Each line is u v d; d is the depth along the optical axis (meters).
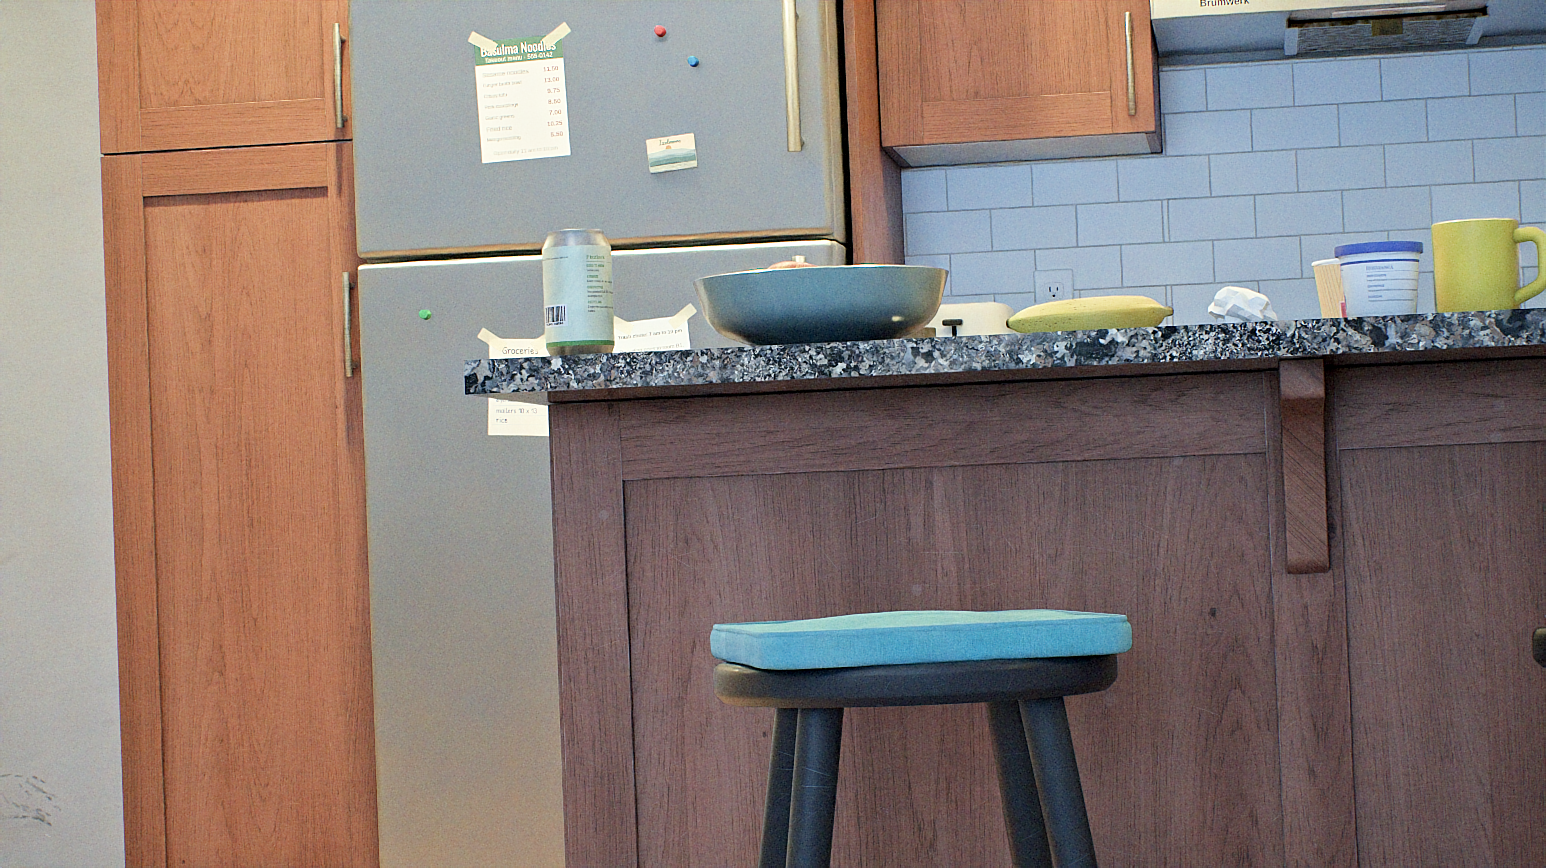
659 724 3.307
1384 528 3.207
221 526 5.354
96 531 6.014
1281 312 5.700
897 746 3.272
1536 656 2.664
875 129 5.439
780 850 2.732
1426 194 5.669
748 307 3.102
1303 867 3.203
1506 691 3.186
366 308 5.155
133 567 5.366
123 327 5.377
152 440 5.373
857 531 3.282
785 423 3.288
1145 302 3.109
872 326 3.109
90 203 6.030
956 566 3.267
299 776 5.325
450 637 5.124
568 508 3.318
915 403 3.270
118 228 5.382
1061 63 5.455
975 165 5.784
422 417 5.138
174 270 5.375
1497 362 3.187
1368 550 3.208
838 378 3.025
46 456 6.031
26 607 6.031
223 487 5.355
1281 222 5.704
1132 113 5.385
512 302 5.121
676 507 3.310
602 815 3.306
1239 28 5.444
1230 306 3.188
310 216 5.343
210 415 5.361
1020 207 5.771
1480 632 3.191
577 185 5.110
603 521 3.312
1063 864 2.547
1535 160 5.643
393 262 5.162
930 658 2.511
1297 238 5.699
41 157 6.045
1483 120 5.657
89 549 6.015
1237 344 2.944
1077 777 2.562
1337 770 3.200
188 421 5.366
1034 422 3.252
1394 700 3.202
